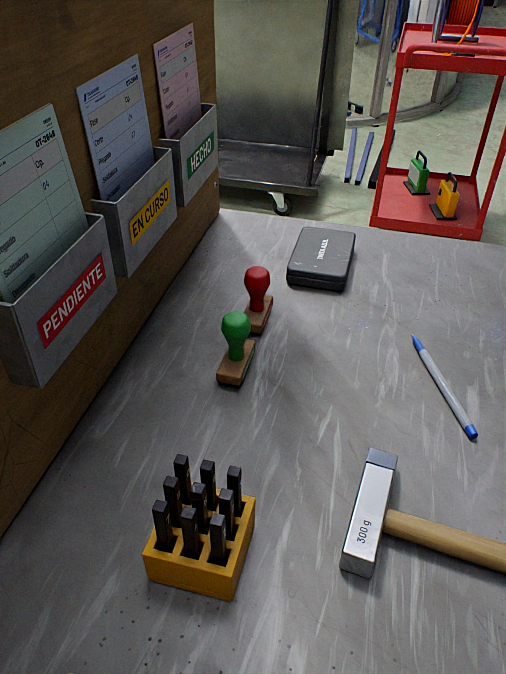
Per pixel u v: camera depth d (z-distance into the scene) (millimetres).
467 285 651
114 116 440
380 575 377
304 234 696
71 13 367
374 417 489
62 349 387
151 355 549
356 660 336
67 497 422
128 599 362
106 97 425
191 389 513
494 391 516
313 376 528
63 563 381
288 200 2651
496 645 343
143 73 483
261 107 2866
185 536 338
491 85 4527
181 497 378
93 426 477
